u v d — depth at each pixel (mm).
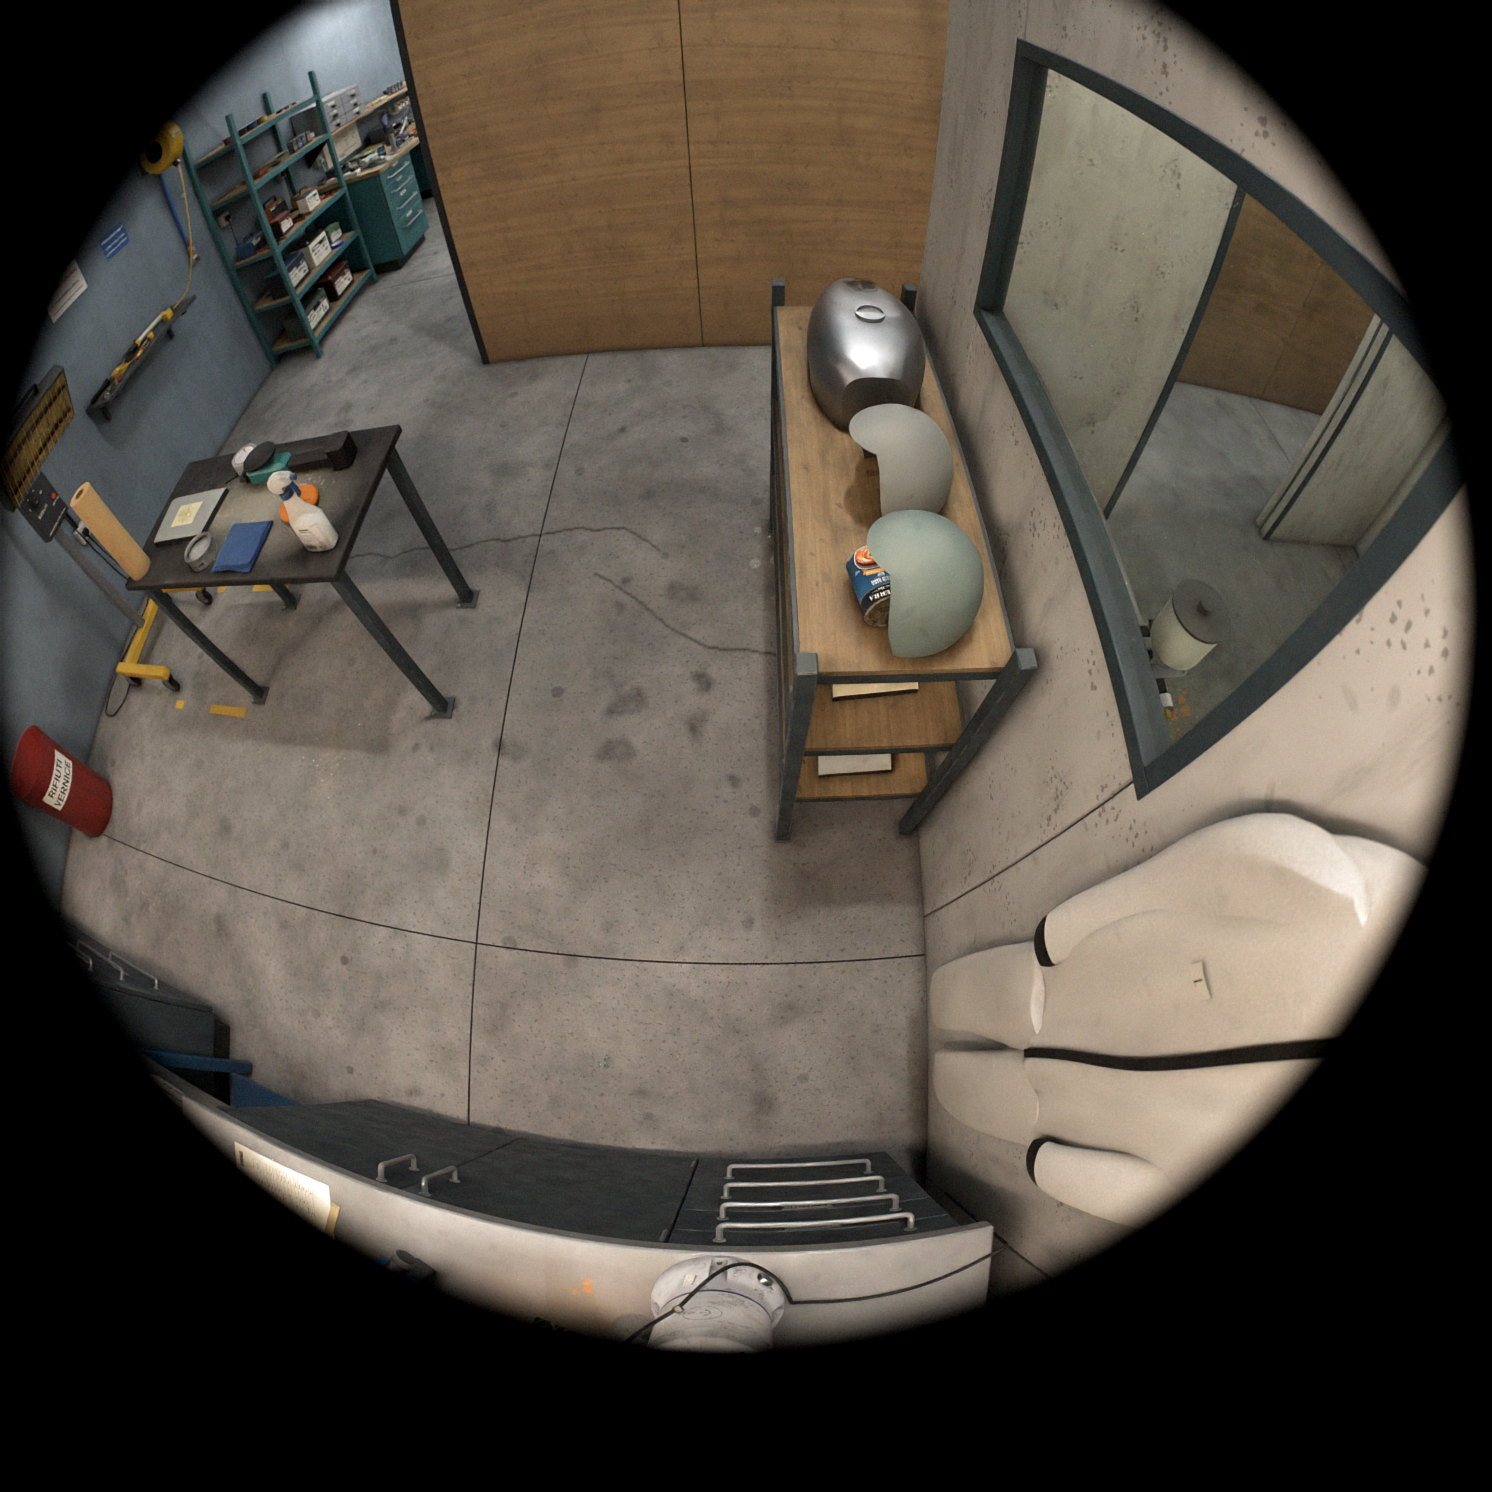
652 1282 582
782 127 2224
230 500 1631
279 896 1757
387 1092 1417
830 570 1219
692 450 2800
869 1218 719
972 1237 599
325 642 2329
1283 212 346
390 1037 1527
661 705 2159
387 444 1694
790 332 1646
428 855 1876
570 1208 812
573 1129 1405
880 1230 714
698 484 2688
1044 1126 630
